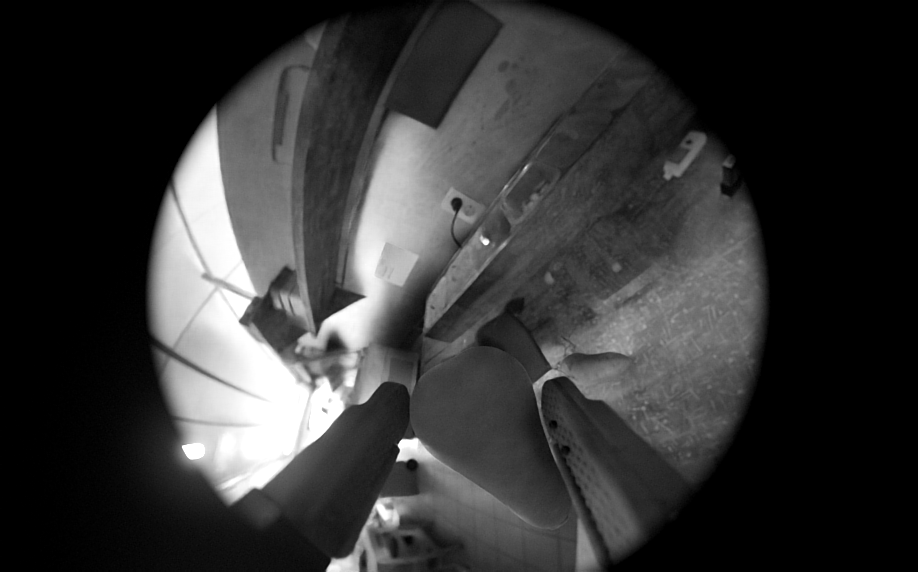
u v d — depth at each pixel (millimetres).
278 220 488
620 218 258
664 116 131
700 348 117
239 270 1010
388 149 391
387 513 2095
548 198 297
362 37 101
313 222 334
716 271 111
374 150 387
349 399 2157
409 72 215
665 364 152
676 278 163
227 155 253
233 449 883
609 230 274
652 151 189
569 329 312
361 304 897
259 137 263
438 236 624
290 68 100
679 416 112
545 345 349
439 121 335
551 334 345
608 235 275
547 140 353
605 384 218
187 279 489
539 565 429
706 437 73
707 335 112
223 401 883
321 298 599
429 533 1290
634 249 225
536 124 345
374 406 60
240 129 218
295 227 291
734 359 75
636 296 215
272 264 637
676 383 131
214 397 766
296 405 3103
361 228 573
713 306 111
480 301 528
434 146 397
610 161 225
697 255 136
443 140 386
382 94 277
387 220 560
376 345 889
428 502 1598
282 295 530
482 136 380
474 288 485
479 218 576
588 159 231
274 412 2079
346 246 570
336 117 202
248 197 388
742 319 75
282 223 501
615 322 237
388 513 2101
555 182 292
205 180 408
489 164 440
